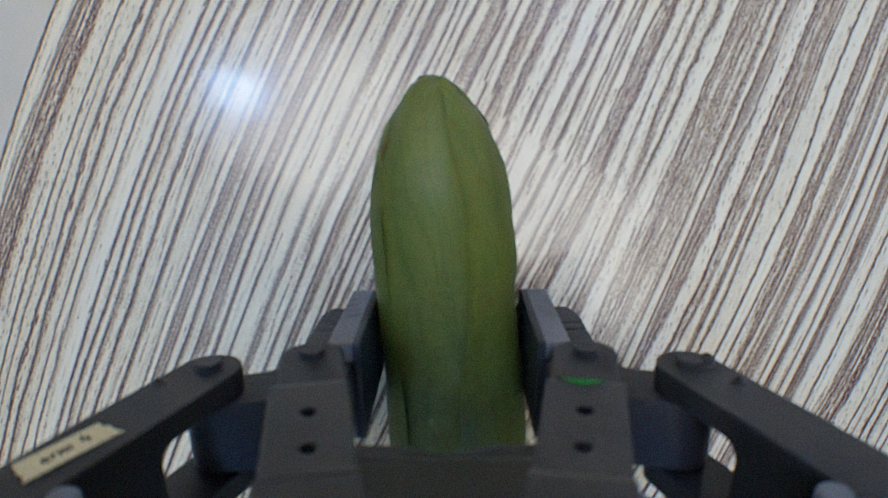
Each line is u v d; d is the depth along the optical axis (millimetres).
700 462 102
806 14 155
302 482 60
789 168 161
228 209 159
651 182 161
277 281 162
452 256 122
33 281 161
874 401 171
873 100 159
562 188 160
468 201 121
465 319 125
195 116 156
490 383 131
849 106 159
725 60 157
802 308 166
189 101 155
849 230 163
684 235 163
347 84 156
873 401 171
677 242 163
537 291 146
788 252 164
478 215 122
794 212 162
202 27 153
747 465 82
